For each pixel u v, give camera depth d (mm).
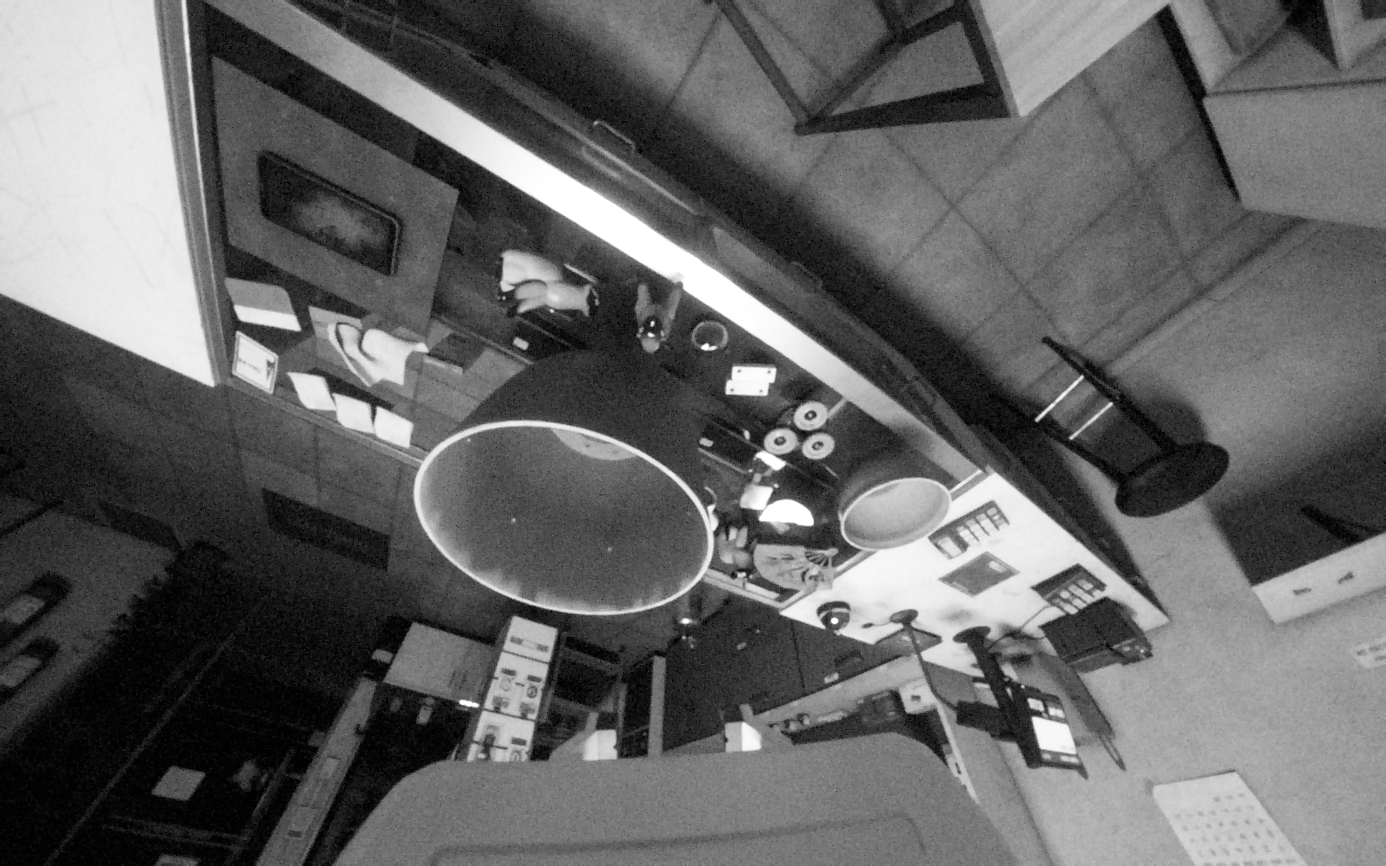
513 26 902
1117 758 1024
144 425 1782
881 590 888
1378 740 682
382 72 324
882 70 953
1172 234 1169
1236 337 1168
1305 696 790
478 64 629
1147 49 878
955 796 112
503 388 369
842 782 123
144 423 1773
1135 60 895
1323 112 691
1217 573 1011
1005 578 862
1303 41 709
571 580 511
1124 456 1338
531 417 297
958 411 1680
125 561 2382
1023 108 311
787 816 110
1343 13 582
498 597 2783
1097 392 1505
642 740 2796
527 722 1636
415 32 543
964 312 1390
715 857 100
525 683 1742
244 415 1736
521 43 926
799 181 1141
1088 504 1382
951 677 1413
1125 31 272
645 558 520
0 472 2060
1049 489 1528
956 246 1242
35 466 2012
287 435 1817
